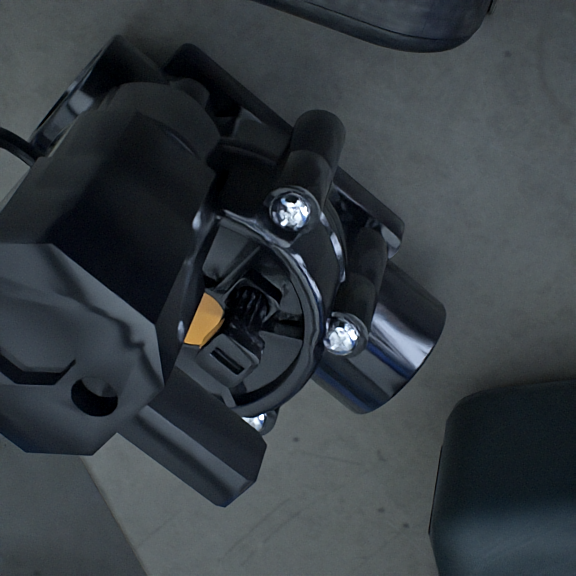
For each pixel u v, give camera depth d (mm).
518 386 387
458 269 384
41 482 1692
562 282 381
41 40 372
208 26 362
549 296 384
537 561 344
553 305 385
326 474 426
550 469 352
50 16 368
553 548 342
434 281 387
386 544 436
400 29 230
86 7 365
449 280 386
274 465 428
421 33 231
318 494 431
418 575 440
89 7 365
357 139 370
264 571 450
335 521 435
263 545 444
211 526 444
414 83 360
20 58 375
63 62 374
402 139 368
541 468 353
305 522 437
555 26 346
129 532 451
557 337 389
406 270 387
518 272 382
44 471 1682
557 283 381
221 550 448
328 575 446
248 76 367
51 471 1680
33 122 384
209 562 452
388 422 413
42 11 367
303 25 357
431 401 407
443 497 357
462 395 404
